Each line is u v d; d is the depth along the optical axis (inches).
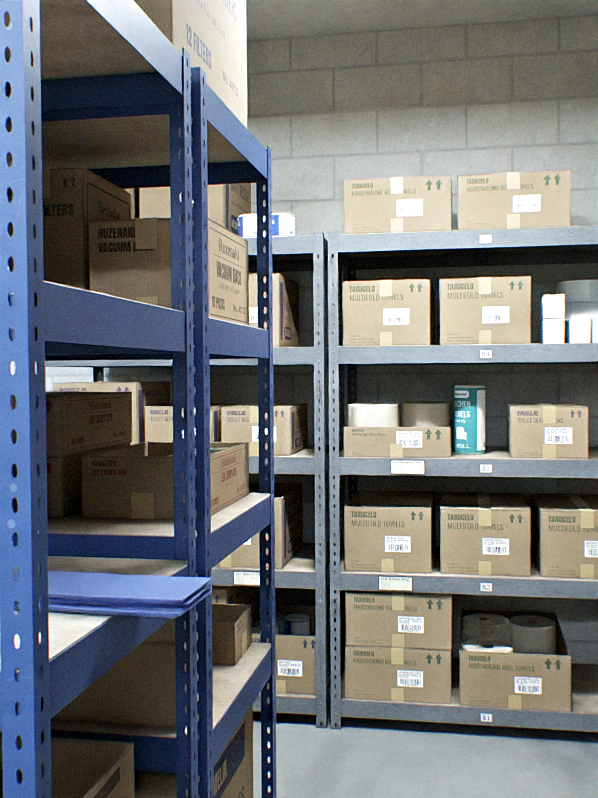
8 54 58.22
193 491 62.11
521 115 157.75
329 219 164.34
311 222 164.95
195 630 62.50
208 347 65.83
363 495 158.84
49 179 77.70
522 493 159.59
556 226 132.86
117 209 85.09
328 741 135.52
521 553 135.78
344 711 140.11
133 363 144.65
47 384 175.15
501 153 158.54
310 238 138.92
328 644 147.44
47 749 40.28
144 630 52.81
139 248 73.76
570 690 134.03
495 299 135.36
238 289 82.81
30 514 38.78
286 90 165.07
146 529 68.17
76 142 80.28
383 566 139.40
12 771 39.28
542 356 133.22
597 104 155.43
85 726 67.96
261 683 83.23
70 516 74.75
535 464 133.85
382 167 162.35
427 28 160.21
